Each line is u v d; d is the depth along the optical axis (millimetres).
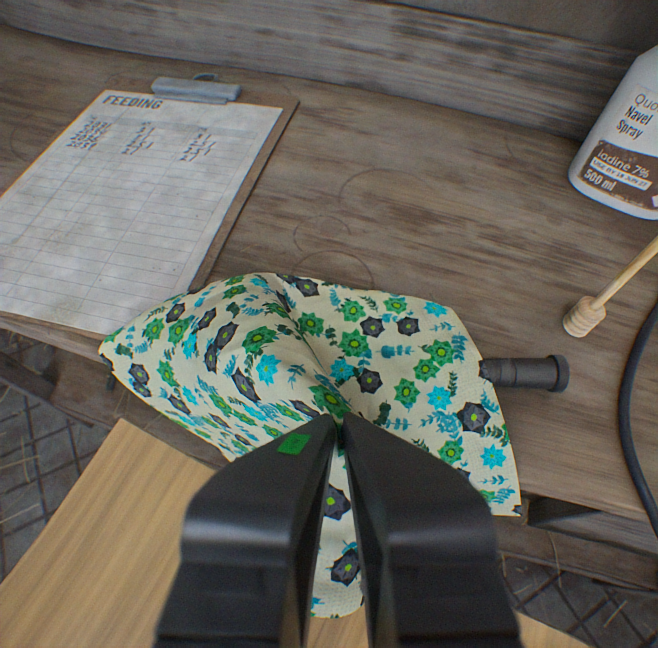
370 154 367
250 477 80
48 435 1046
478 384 239
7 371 749
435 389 240
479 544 65
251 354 173
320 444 103
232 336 192
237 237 308
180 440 853
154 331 245
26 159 349
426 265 303
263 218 320
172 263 287
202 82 398
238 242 306
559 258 316
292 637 71
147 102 393
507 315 285
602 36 337
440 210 334
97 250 291
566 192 359
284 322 191
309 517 106
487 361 246
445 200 341
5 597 265
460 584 62
